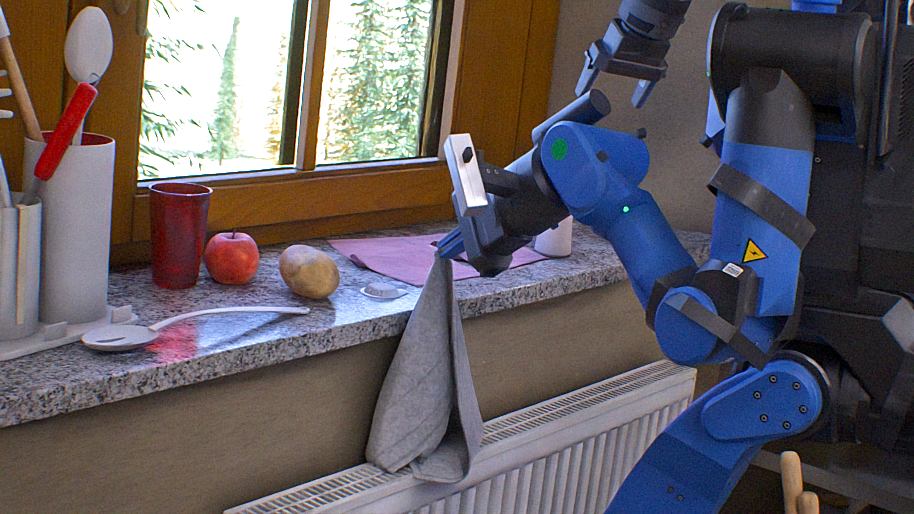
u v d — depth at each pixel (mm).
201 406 1392
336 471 1604
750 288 1203
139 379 1272
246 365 1391
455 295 1605
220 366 1359
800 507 687
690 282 1286
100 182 1343
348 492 1504
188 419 1380
